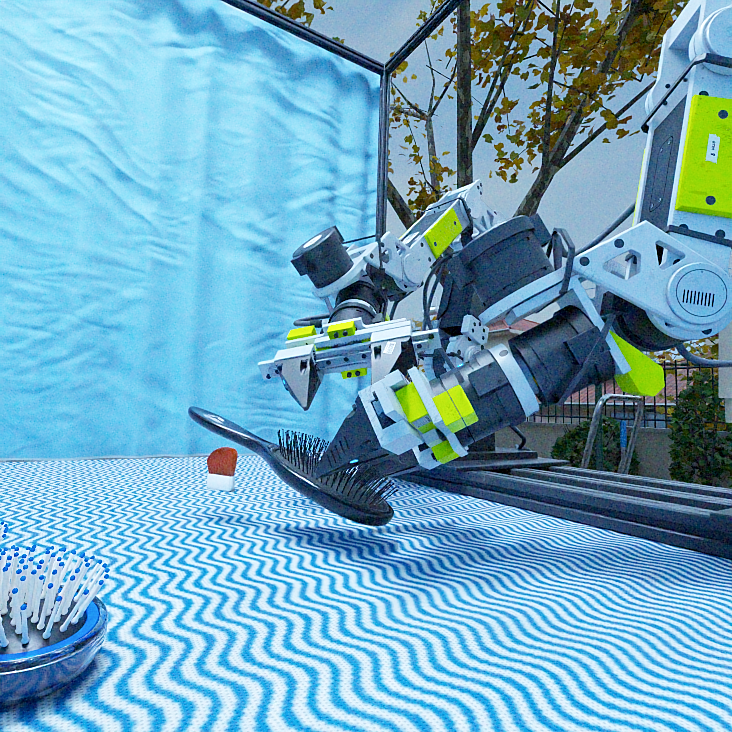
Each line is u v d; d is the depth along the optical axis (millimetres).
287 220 1092
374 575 304
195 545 356
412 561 334
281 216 1081
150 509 469
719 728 164
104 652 201
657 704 177
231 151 1029
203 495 548
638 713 171
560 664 203
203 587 276
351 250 662
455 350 707
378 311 606
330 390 1115
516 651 213
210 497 538
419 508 514
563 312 342
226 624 230
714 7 339
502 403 333
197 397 957
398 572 311
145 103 940
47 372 819
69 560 210
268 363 533
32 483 591
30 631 172
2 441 795
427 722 163
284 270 1082
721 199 321
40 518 421
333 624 234
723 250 322
